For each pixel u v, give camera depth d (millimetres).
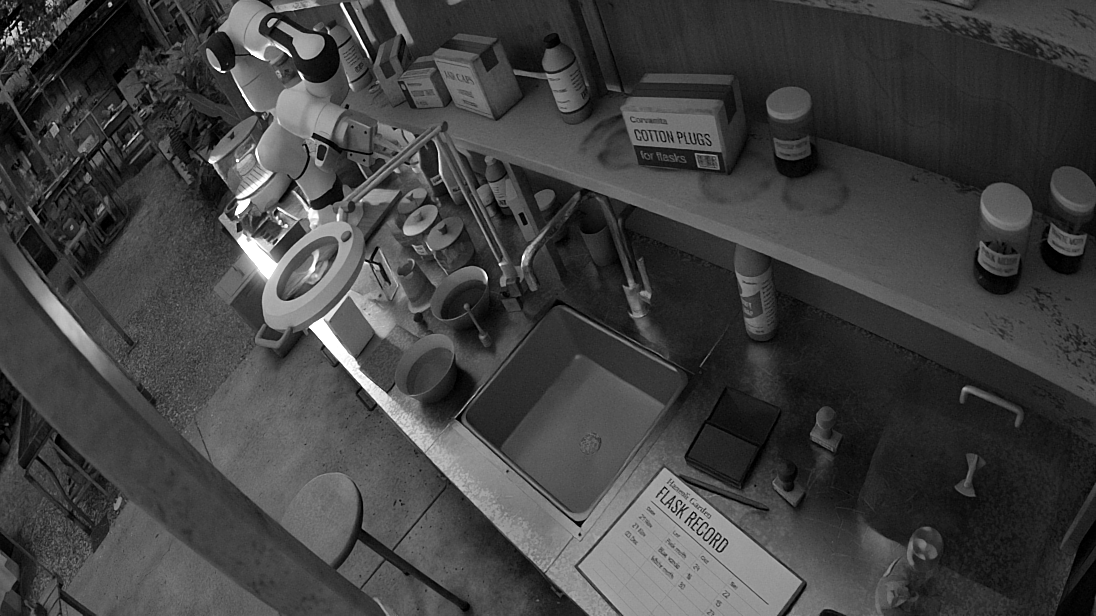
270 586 276
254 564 266
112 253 6185
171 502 228
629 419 1283
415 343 1357
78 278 3825
